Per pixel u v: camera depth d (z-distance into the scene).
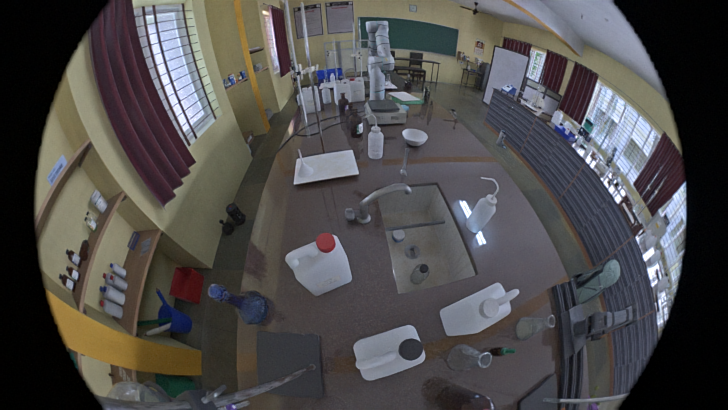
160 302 0.950
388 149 1.000
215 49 1.639
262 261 0.599
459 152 0.989
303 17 0.420
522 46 3.127
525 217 0.672
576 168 1.331
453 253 0.729
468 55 4.810
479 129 3.112
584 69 1.303
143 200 0.708
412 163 0.916
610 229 0.787
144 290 0.792
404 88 1.859
